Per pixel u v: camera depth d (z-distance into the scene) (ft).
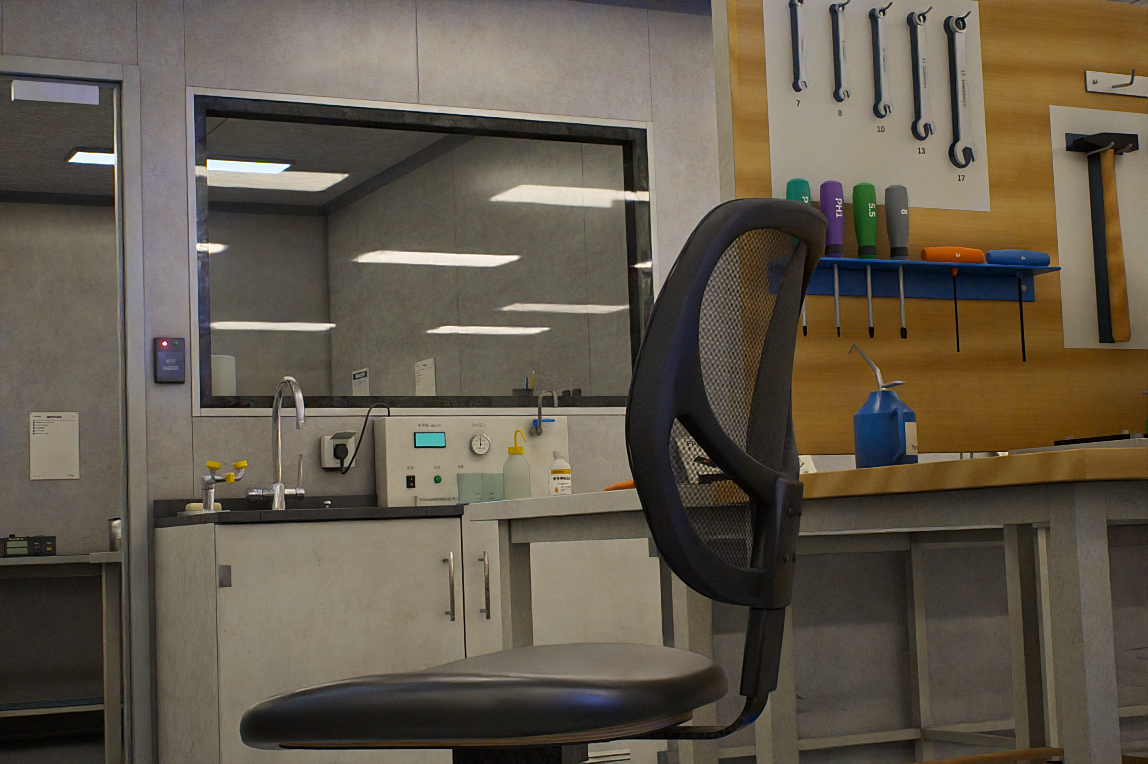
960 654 19.522
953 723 19.395
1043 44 8.617
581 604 15.345
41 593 26.854
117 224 15.996
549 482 16.012
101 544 27.310
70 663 26.945
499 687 5.456
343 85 16.981
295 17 16.832
